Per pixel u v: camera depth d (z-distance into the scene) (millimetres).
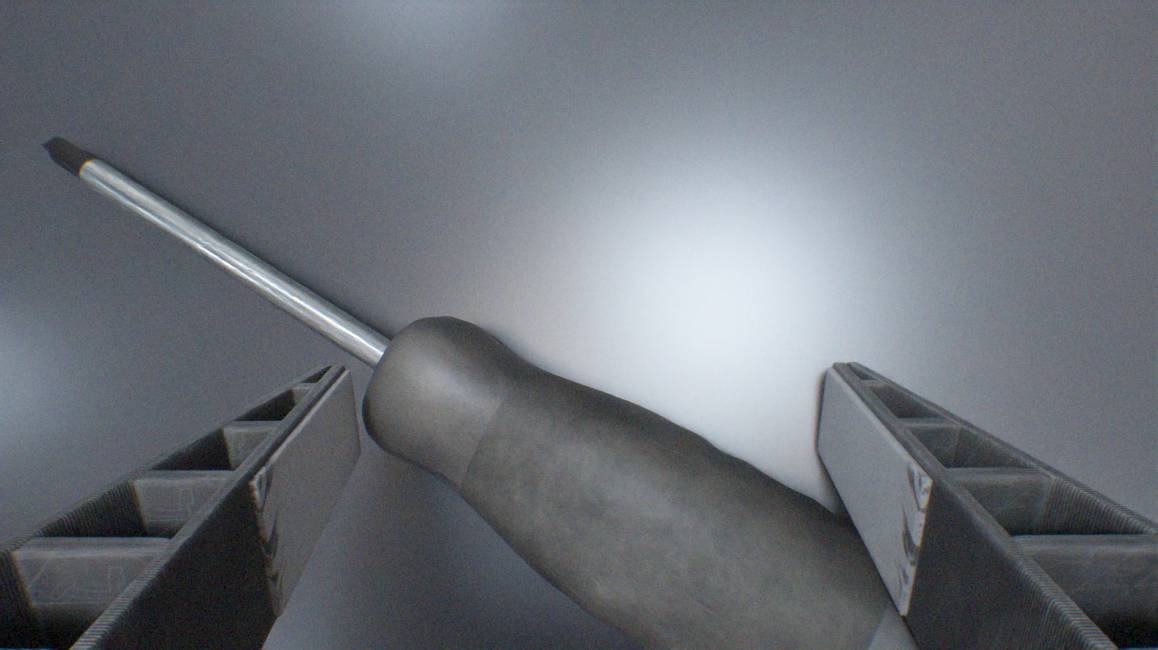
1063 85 127
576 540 106
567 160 144
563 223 142
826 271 132
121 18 169
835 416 115
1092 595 73
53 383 161
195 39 164
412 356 118
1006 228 126
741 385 132
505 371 119
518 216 144
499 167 146
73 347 161
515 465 111
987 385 124
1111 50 126
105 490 82
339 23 157
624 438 108
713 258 136
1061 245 124
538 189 144
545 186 144
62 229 165
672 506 103
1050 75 128
